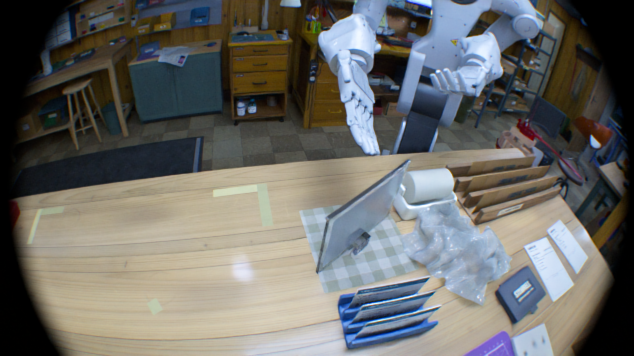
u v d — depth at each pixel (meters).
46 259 0.305
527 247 0.461
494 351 0.301
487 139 2.718
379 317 0.341
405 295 0.359
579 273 0.407
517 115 3.593
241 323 0.326
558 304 0.354
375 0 0.692
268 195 0.503
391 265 0.418
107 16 1.620
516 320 0.328
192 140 2.084
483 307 0.364
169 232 0.413
